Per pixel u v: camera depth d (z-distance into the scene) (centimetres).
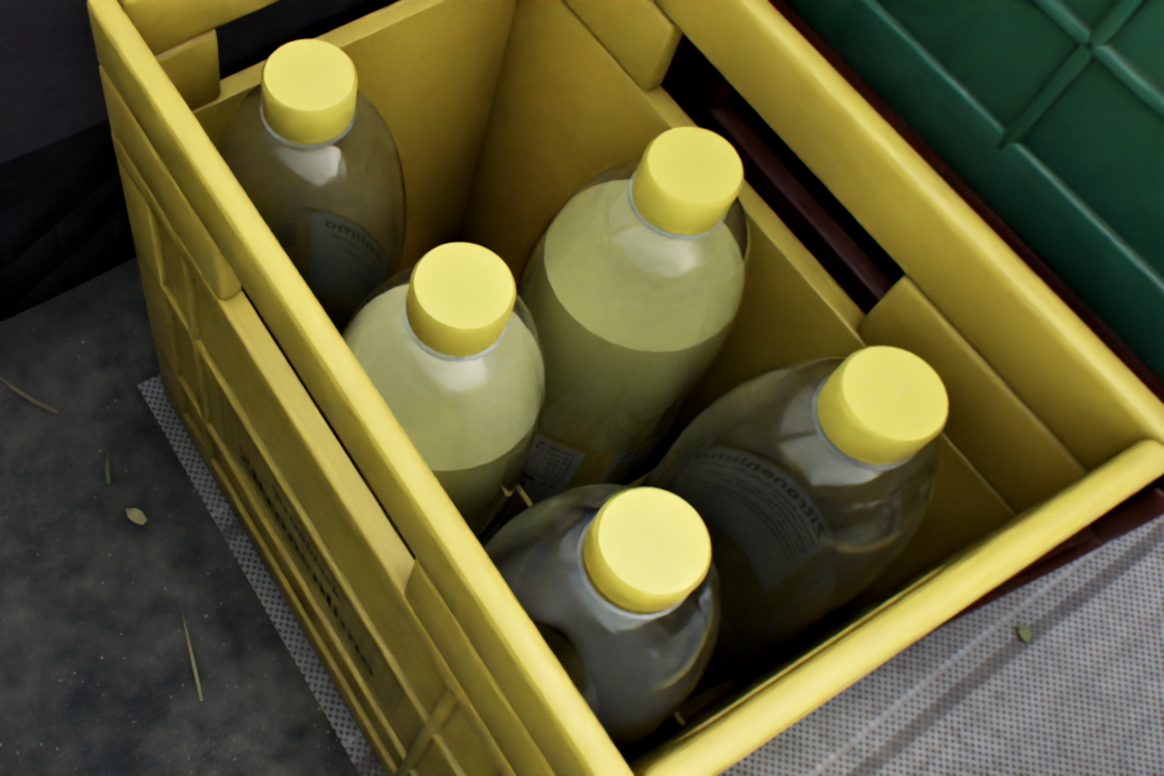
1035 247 40.8
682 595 33.6
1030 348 37.0
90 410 69.2
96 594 64.4
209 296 45.2
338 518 44.1
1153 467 33.8
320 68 41.7
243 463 57.4
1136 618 64.5
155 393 69.6
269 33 63.3
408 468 33.5
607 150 53.1
